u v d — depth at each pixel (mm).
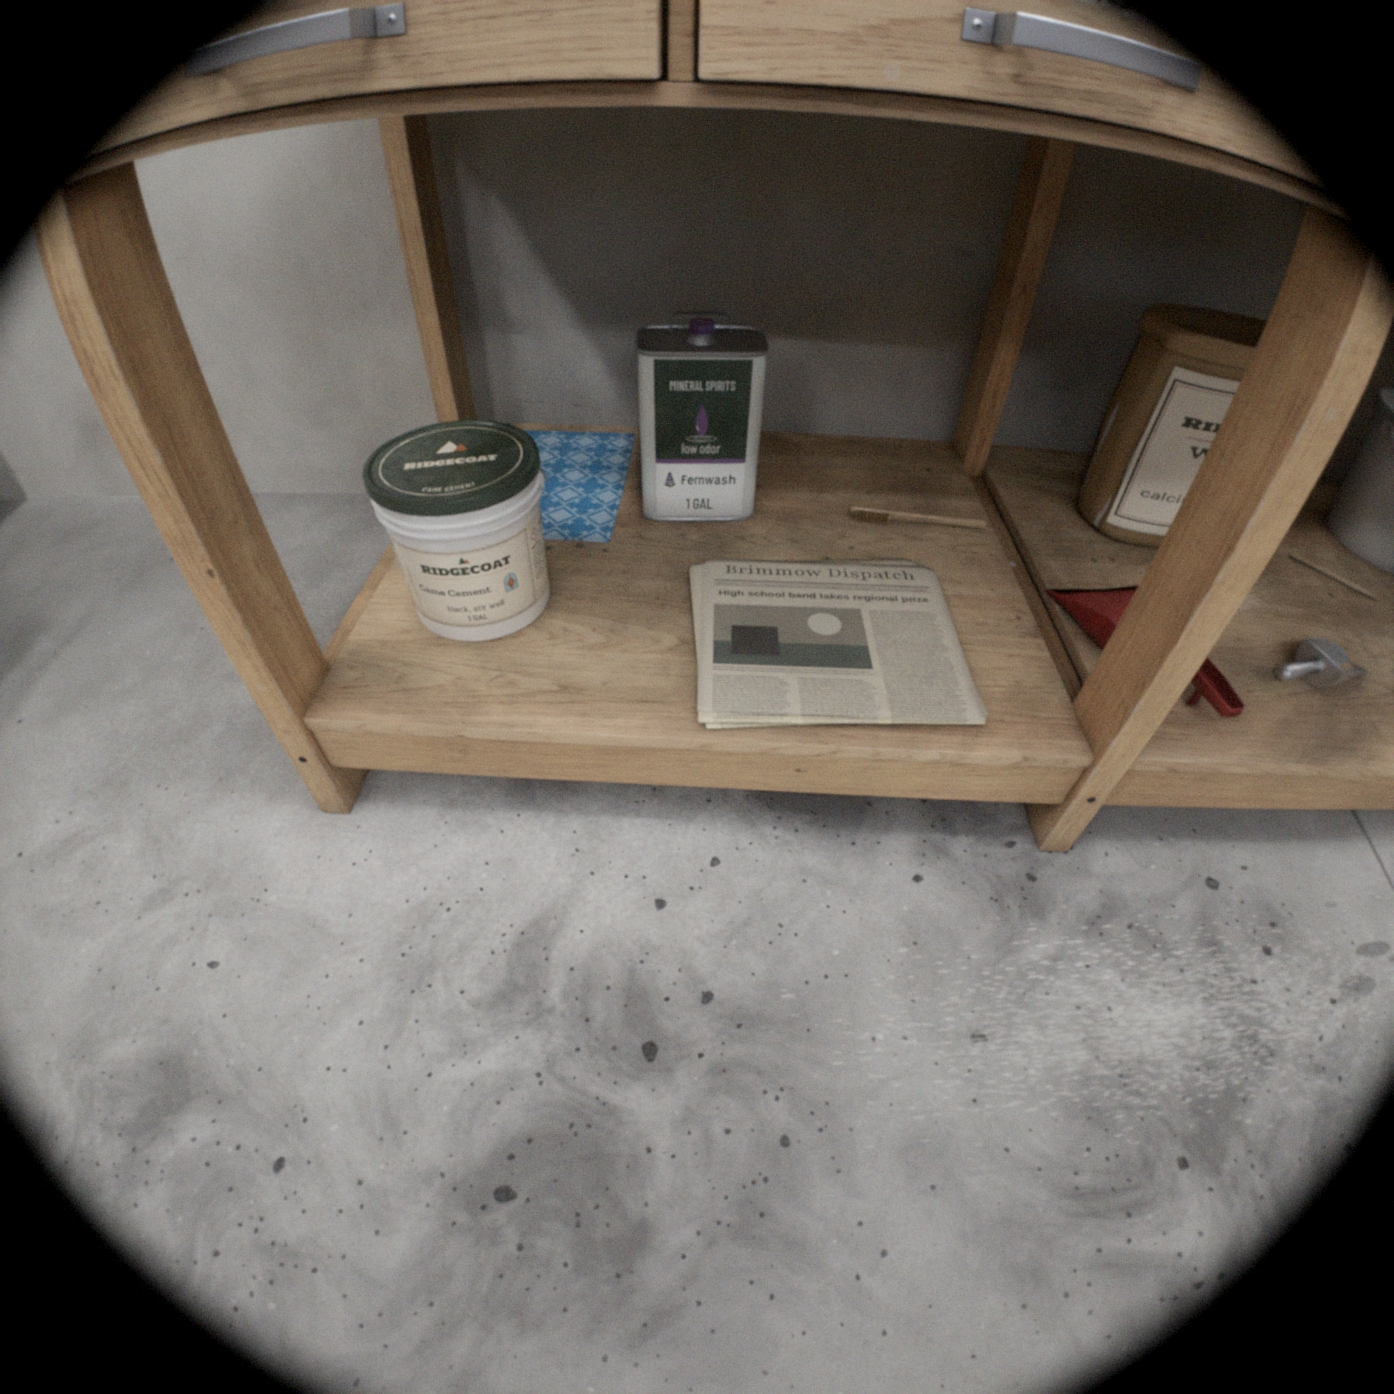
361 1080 636
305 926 745
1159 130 314
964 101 332
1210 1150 588
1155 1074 644
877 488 1091
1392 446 888
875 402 1203
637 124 921
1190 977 714
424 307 1011
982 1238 551
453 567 741
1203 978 713
